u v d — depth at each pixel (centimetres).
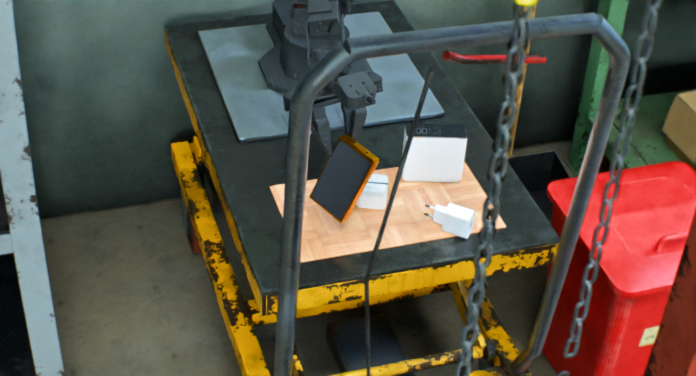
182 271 250.1
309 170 195.8
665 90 299.5
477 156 201.9
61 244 254.5
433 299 247.8
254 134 201.6
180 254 254.5
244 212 185.8
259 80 215.7
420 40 139.6
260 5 246.0
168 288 245.5
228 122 205.8
